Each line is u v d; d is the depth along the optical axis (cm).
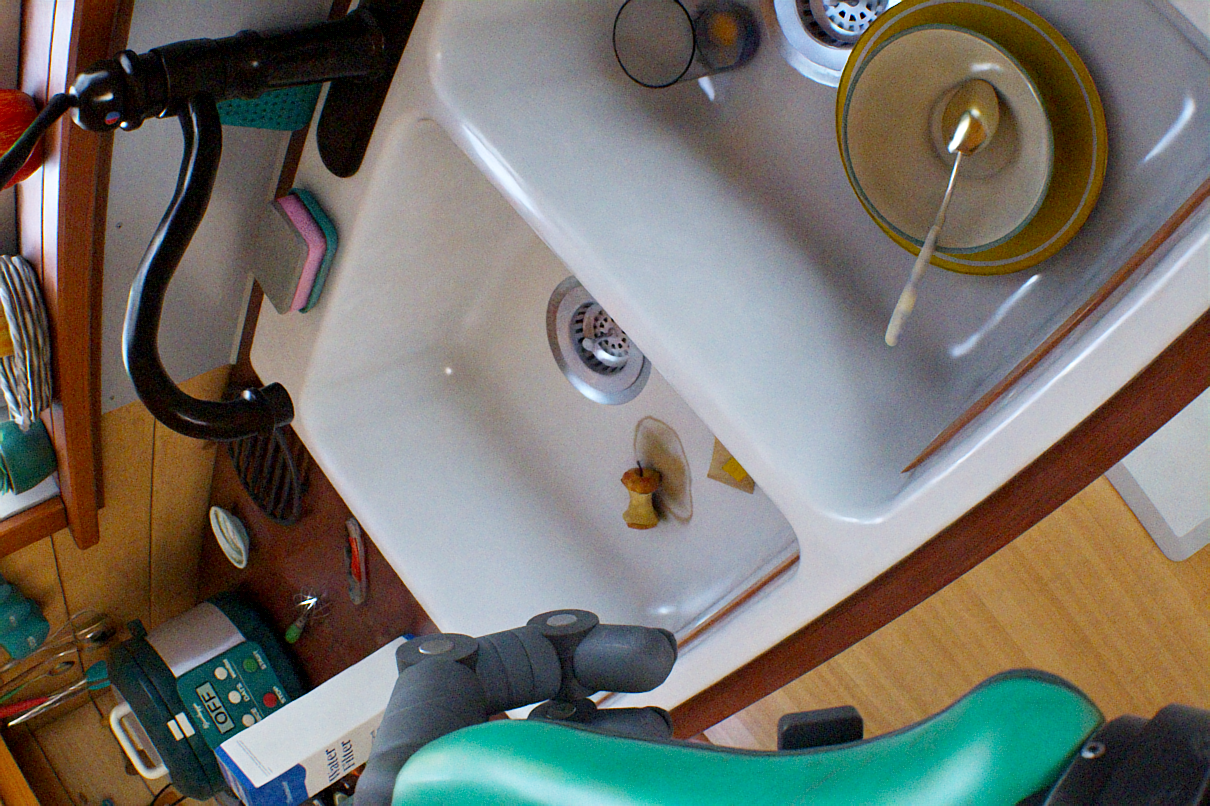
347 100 65.6
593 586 93.8
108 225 68.2
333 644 111.0
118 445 96.4
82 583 115.3
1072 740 9.8
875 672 171.1
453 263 86.2
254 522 114.4
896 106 55.6
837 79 61.4
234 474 113.3
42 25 49.8
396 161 67.5
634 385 86.2
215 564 134.7
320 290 78.2
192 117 50.3
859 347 60.8
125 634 141.7
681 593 91.1
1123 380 36.3
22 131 52.7
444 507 92.4
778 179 66.8
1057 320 49.3
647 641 22.8
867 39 56.5
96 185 62.0
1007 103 51.6
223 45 51.7
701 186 64.3
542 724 14.9
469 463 96.7
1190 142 44.6
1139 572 125.6
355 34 58.6
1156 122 46.4
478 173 76.0
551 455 97.4
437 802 14.4
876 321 62.9
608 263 55.9
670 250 58.7
